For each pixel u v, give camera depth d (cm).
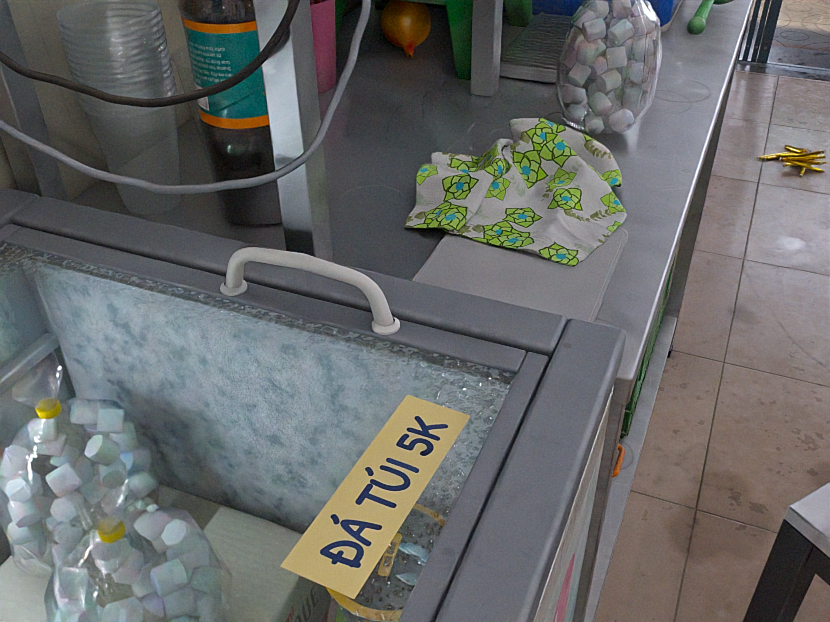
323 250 70.9
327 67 107.0
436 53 119.4
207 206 85.6
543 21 122.5
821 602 138.1
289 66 60.0
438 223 79.3
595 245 77.5
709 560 145.0
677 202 84.9
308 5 59.5
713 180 253.3
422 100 106.2
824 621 135.4
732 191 247.8
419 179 84.3
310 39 60.9
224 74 72.2
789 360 186.7
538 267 75.1
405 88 109.4
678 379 182.2
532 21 122.7
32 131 76.3
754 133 278.7
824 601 138.3
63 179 86.3
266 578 74.7
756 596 72.4
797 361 186.4
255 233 81.3
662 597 139.3
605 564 131.1
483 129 99.2
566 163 84.6
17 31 76.8
